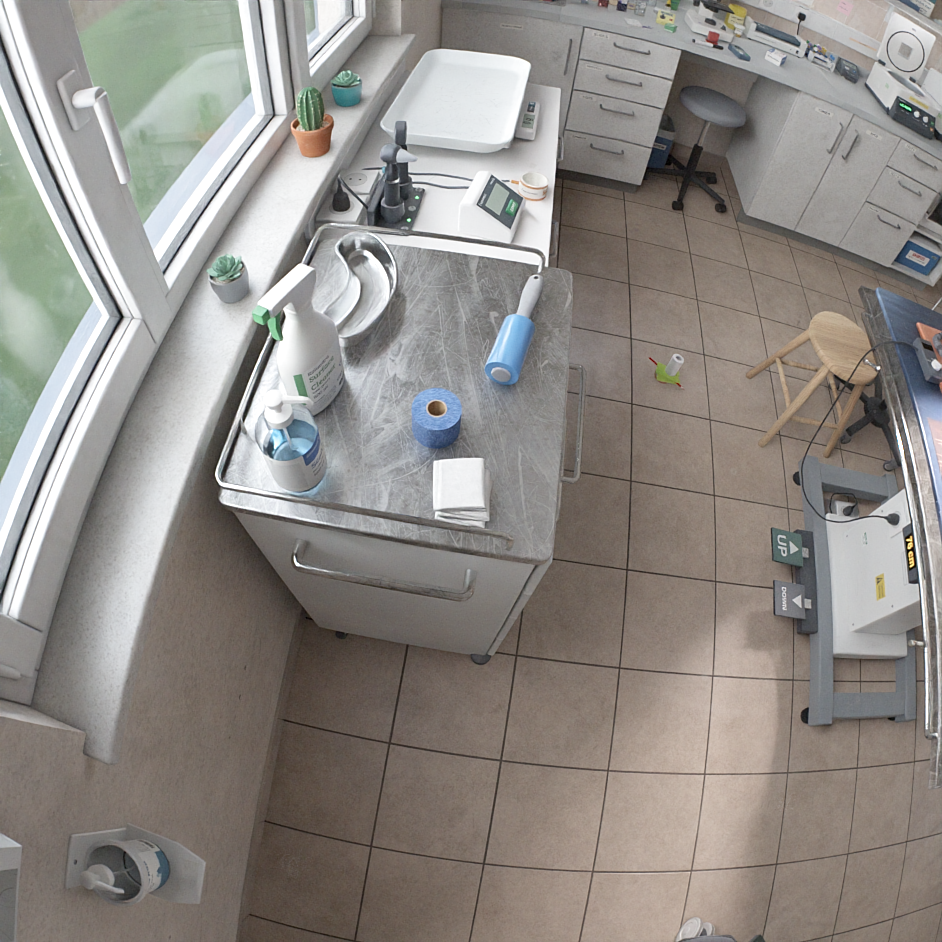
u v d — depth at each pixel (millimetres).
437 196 1178
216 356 815
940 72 1726
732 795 1422
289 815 1362
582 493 1840
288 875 1281
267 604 1274
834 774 1435
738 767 1461
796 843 1338
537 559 772
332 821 1365
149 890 549
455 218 1146
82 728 567
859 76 1982
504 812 1403
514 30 1866
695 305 2254
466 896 1287
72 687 588
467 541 777
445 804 1407
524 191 1174
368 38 1368
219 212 900
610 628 1650
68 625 623
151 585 660
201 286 879
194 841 895
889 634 1520
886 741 1475
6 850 308
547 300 977
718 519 1823
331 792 1402
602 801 1421
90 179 519
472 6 1774
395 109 1224
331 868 1302
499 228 1085
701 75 2331
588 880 1314
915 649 1625
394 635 1421
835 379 2044
